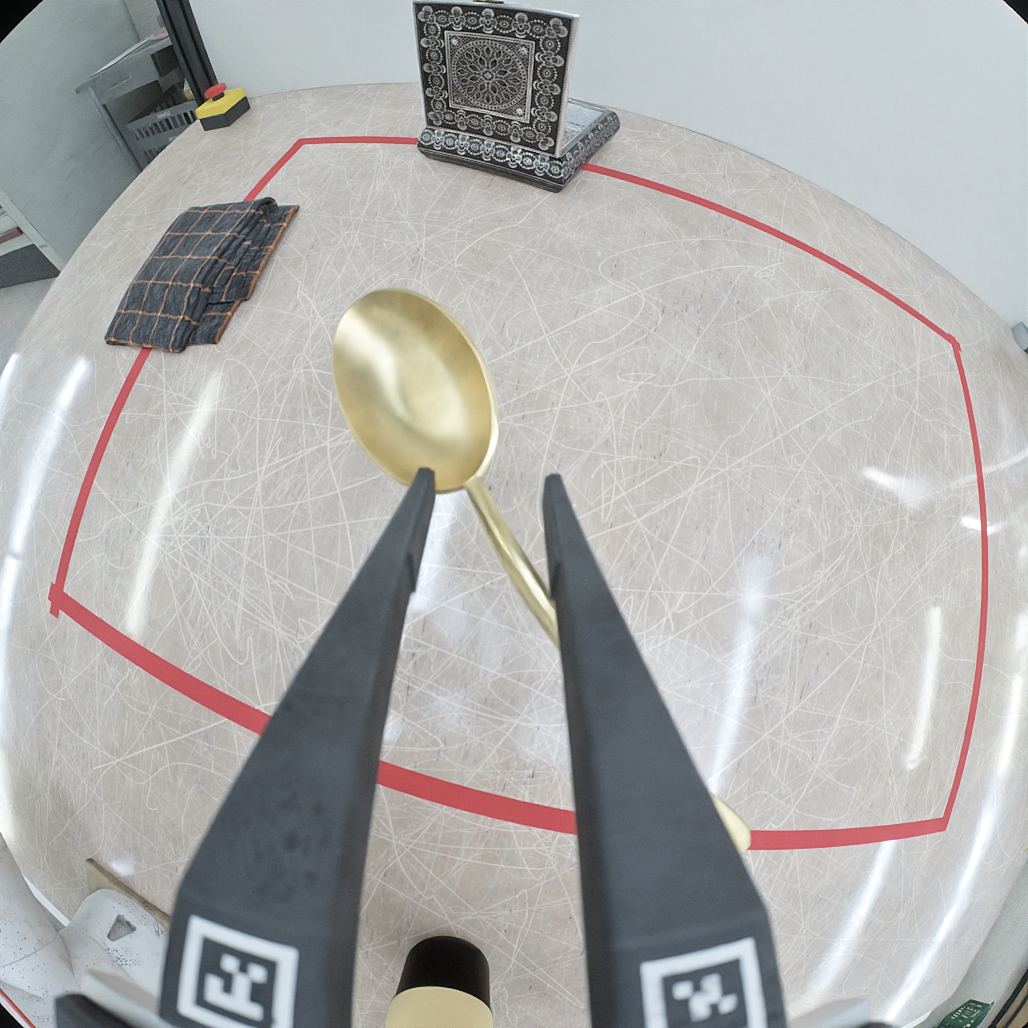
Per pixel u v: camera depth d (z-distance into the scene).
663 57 0.377
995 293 0.450
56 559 0.293
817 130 0.394
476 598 0.317
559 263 0.391
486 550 0.325
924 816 0.284
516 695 0.303
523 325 0.371
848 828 0.283
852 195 0.469
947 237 0.427
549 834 0.279
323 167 0.420
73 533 0.300
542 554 0.327
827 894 0.266
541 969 0.247
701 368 0.373
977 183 0.300
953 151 0.283
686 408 0.362
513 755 0.293
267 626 0.301
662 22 0.320
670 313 0.386
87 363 0.343
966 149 0.263
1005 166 0.234
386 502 0.328
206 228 0.353
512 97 0.310
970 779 0.293
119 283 0.371
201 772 0.268
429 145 0.399
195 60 0.346
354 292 0.371
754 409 0.368
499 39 0.245
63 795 0.236
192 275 0.336
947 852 0.270
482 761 0.290
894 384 0.396
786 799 0.291
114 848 0.233
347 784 0.054
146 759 0.263
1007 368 0.448
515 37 0.240
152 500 0.315
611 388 0.361
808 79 0.320
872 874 0.269
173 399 0.338
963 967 0.204
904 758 0.300
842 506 0.353
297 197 0.405
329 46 0.403
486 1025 0.159
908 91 0.246
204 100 0.448
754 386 0.374
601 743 0.063
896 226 0.474
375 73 0.466
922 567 0.346
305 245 0.385
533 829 0.280
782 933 0.256
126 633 0.287
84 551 0.298
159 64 0.644
